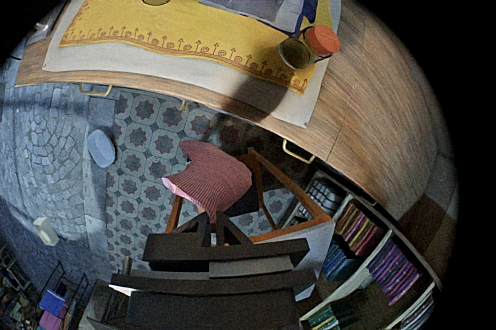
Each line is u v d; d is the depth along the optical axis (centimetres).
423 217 36.3
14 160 93.8
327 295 91.5
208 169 17.5
